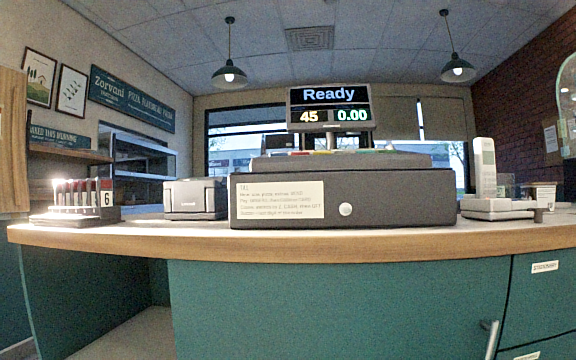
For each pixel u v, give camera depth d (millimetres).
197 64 3665
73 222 527
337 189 459
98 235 470
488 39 2461
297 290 411
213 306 438
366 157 478
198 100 4957
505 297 342
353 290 394
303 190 470
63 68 2048
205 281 440
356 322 393
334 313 400
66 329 684
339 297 398
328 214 463
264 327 422
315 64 3766
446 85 4067
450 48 2889
